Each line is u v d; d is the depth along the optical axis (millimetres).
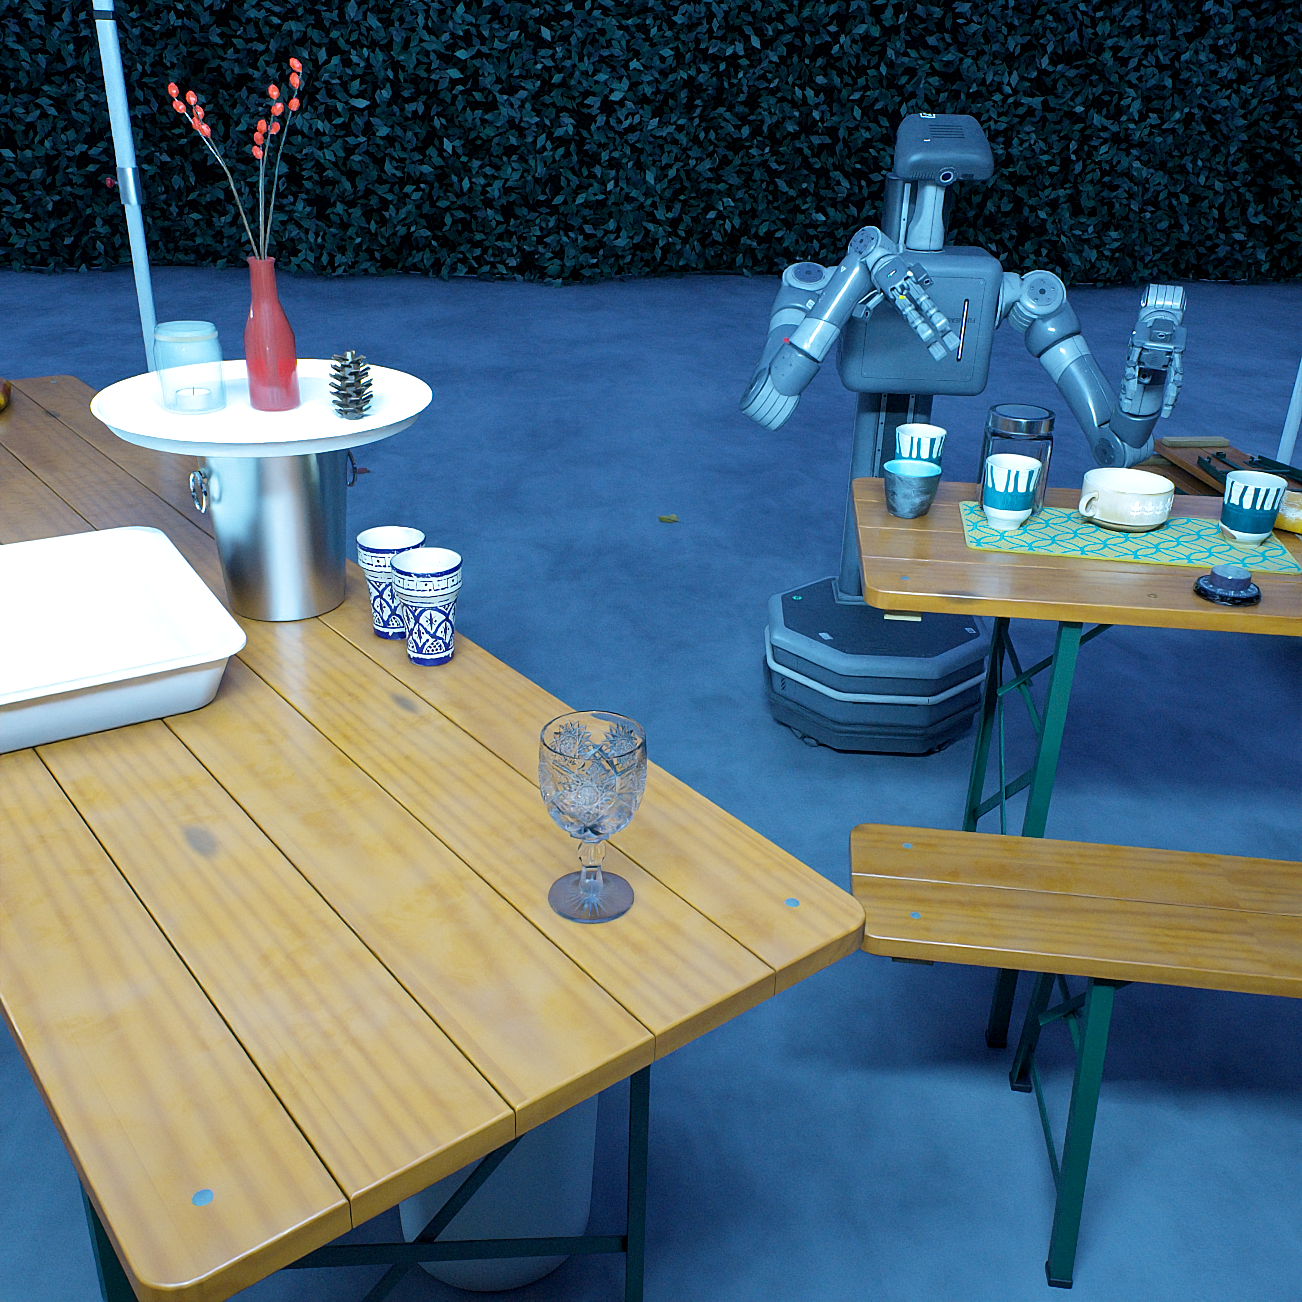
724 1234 1699
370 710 1362
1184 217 8615
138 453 2144
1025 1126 1885
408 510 4217
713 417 5379
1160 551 1862
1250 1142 1874
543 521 4162
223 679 1416
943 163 2366
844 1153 1828
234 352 6186
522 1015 946
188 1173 809
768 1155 1820
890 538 1888
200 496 1960
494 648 3290
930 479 1928
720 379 6013
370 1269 1636
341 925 1034
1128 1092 1954
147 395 1561
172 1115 851
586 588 3667
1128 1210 1757
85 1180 816
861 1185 1778
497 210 8044
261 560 1513
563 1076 892
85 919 1032
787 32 7955
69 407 2382
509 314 7248
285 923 1034
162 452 2154
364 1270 1635
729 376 6072
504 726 1339
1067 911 1579
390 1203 819
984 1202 1760
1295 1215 1761
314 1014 940
